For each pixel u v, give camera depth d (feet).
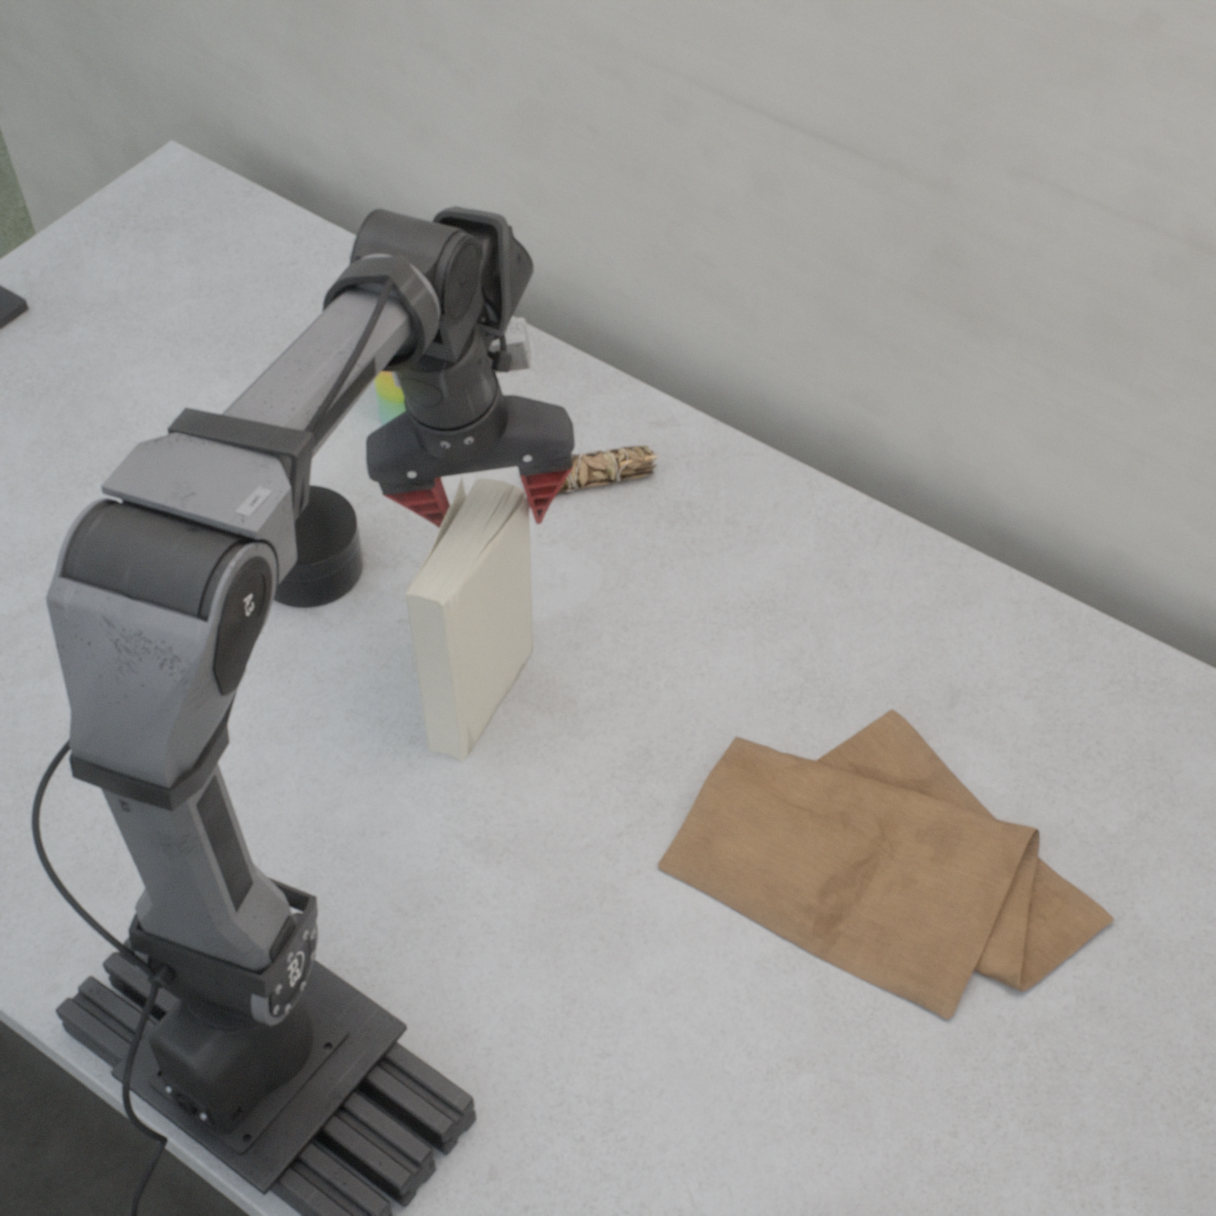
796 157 4.523
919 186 4.340
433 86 5.219
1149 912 4.135
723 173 4.714
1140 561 4.675
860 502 4.903
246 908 3.292
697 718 4.468
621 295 5.282
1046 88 3.960
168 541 2.788
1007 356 4.507
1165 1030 3.961
